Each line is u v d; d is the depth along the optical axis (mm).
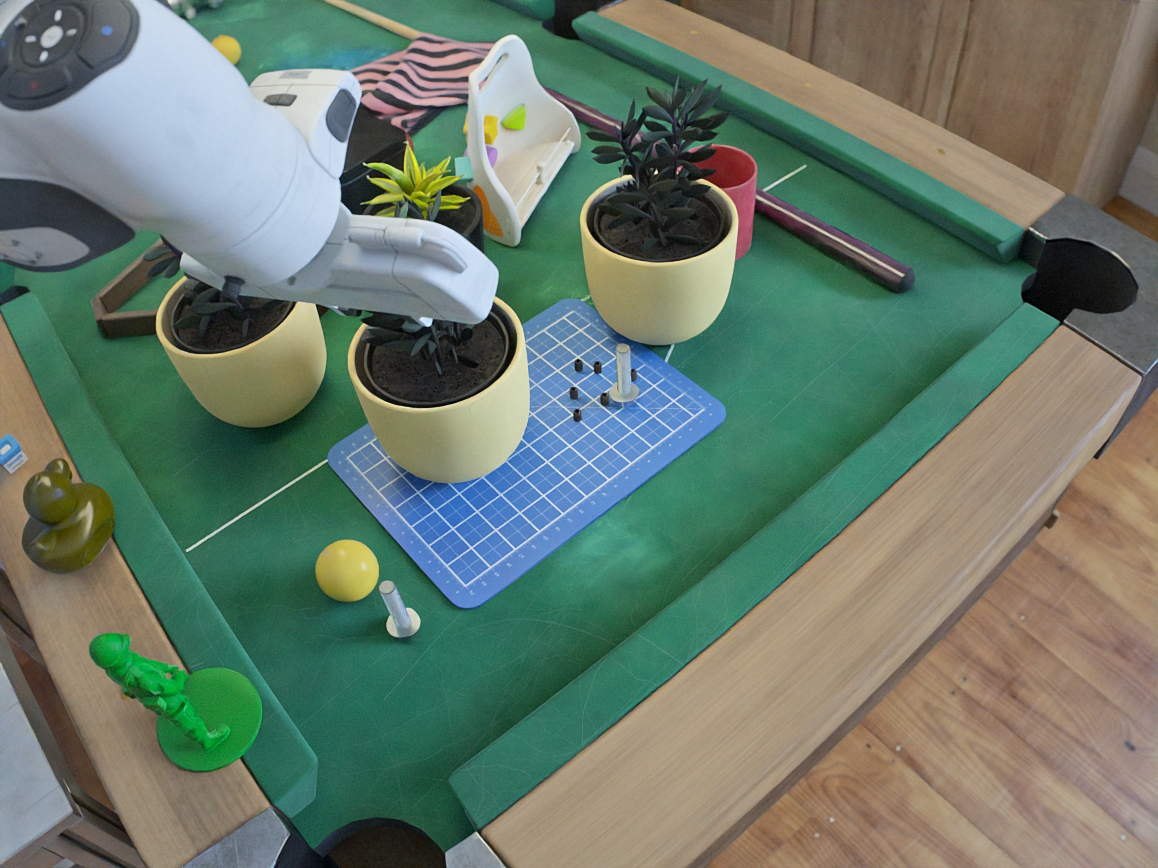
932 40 2010
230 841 567
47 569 688
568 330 900
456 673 683
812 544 684
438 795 623
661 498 771
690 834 556
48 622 687
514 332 744
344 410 861
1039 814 1279
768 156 1069
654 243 791
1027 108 1917
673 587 716
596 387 850
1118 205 2191
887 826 1300
